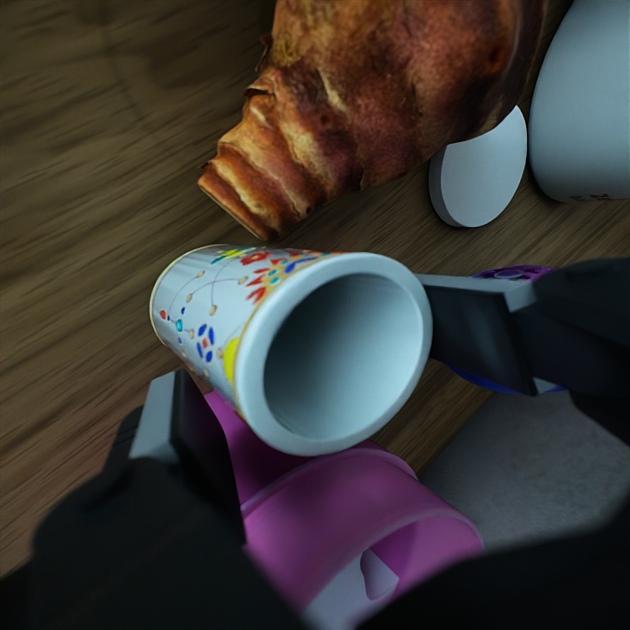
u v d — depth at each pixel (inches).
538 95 6.32
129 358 4.21
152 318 3.99
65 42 3.31
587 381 2.26
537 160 6.77
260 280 2.57
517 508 7.82
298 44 2.91
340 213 5.21
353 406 3.33
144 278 4.05
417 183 5.84
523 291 2.45
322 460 3.49
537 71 6.52
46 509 4.23
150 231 3.96
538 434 8.70
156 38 3.62
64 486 4.25
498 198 6.63
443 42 2.83
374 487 3.33
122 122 3.61
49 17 3.24
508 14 2.76
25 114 3.28
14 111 3.24
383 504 3.13
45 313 3.68
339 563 2.70
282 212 3.57
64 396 3.98
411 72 2.93
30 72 3.25
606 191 6.83
